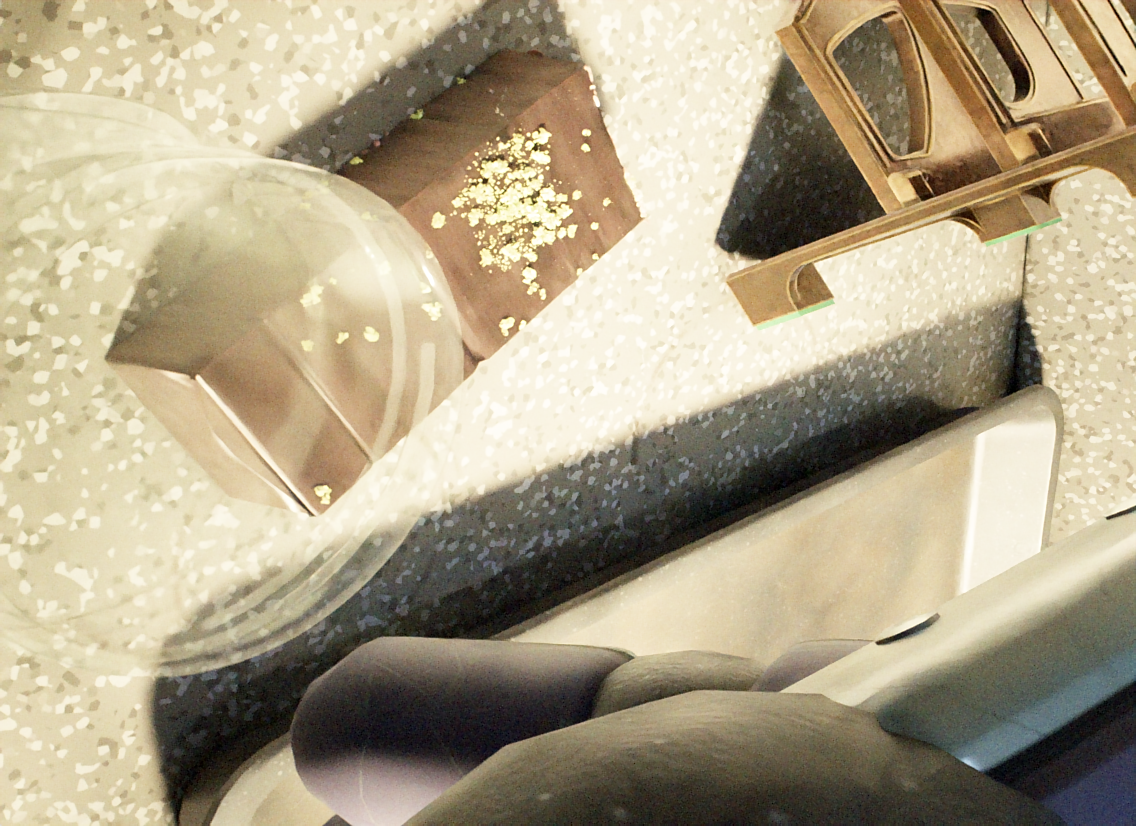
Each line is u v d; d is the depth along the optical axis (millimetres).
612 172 319
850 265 449
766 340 426
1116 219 516
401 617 342
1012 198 461
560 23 323
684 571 378
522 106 294
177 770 299
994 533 559
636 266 371
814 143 415
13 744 265
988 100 345
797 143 408
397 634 342
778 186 408
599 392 375
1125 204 512
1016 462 544
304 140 279
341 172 287
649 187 365
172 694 293
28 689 265
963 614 51
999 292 532
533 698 85
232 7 256
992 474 549
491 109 295
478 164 287
